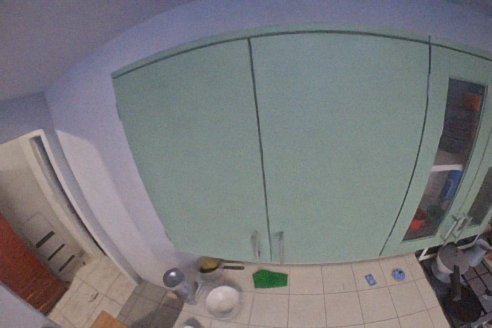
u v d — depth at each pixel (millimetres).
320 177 385
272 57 295
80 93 737
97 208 1204
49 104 817
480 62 183
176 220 531
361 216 415
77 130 863
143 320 1264
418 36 213
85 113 792
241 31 280
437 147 301
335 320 643
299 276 933
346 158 356
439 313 455
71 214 1625
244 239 514
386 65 258
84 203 1187
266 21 508
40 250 1313
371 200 389
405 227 410
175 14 524
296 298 805
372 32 237
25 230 1165
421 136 303
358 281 812
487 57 170
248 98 336
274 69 304
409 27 404
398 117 295
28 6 148
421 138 303
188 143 400
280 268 1007
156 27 553
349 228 438
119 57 624
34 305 833
